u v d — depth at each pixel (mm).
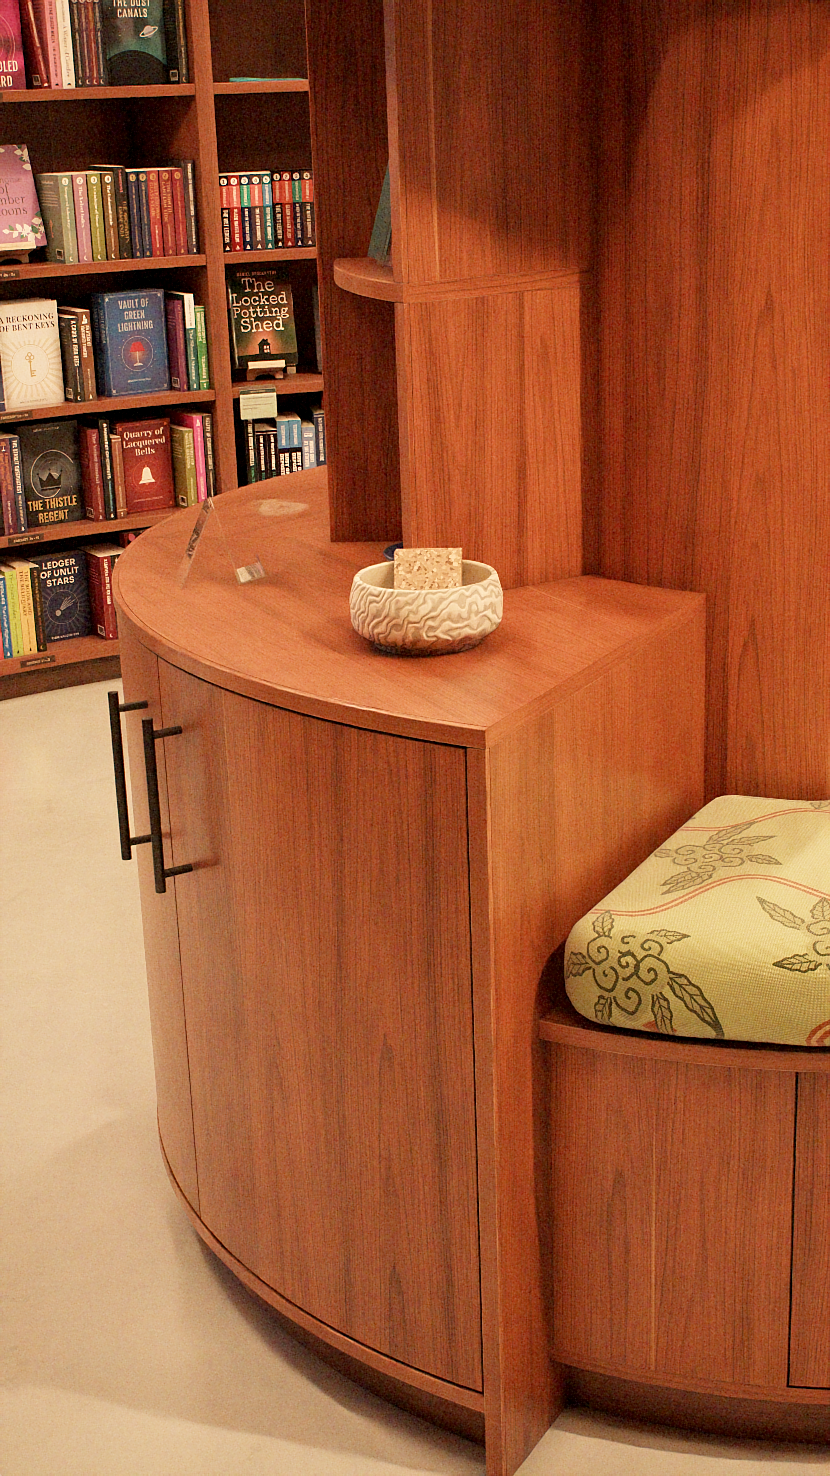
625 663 2114
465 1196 2024
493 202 2197
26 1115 2906
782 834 2173
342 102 2433
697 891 2036
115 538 5231
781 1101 1986
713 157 2142
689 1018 1950
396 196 2141
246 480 5055
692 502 2269
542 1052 2054
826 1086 1974
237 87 4714
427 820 1914
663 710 2225
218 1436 2205
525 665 2040
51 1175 2744
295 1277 2237
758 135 2116
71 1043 3120
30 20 4489
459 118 2149
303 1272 2222
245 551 2572
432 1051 1993
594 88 2223
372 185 2461
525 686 1970
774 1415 2156
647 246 2216
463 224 2184
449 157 2154
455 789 1886
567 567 2376
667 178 2177
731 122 2122
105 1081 2997
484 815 1875
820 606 2258
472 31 2131
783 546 2244
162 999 2430
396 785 1924
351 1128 2095
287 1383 2290
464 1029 1963
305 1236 2201
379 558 2511
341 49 2413
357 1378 2280
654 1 2131
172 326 4856
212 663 2084
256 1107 2217
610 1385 2209
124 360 4831
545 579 2364
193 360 4873
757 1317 2068
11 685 4876
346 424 2556
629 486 2319
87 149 4931
